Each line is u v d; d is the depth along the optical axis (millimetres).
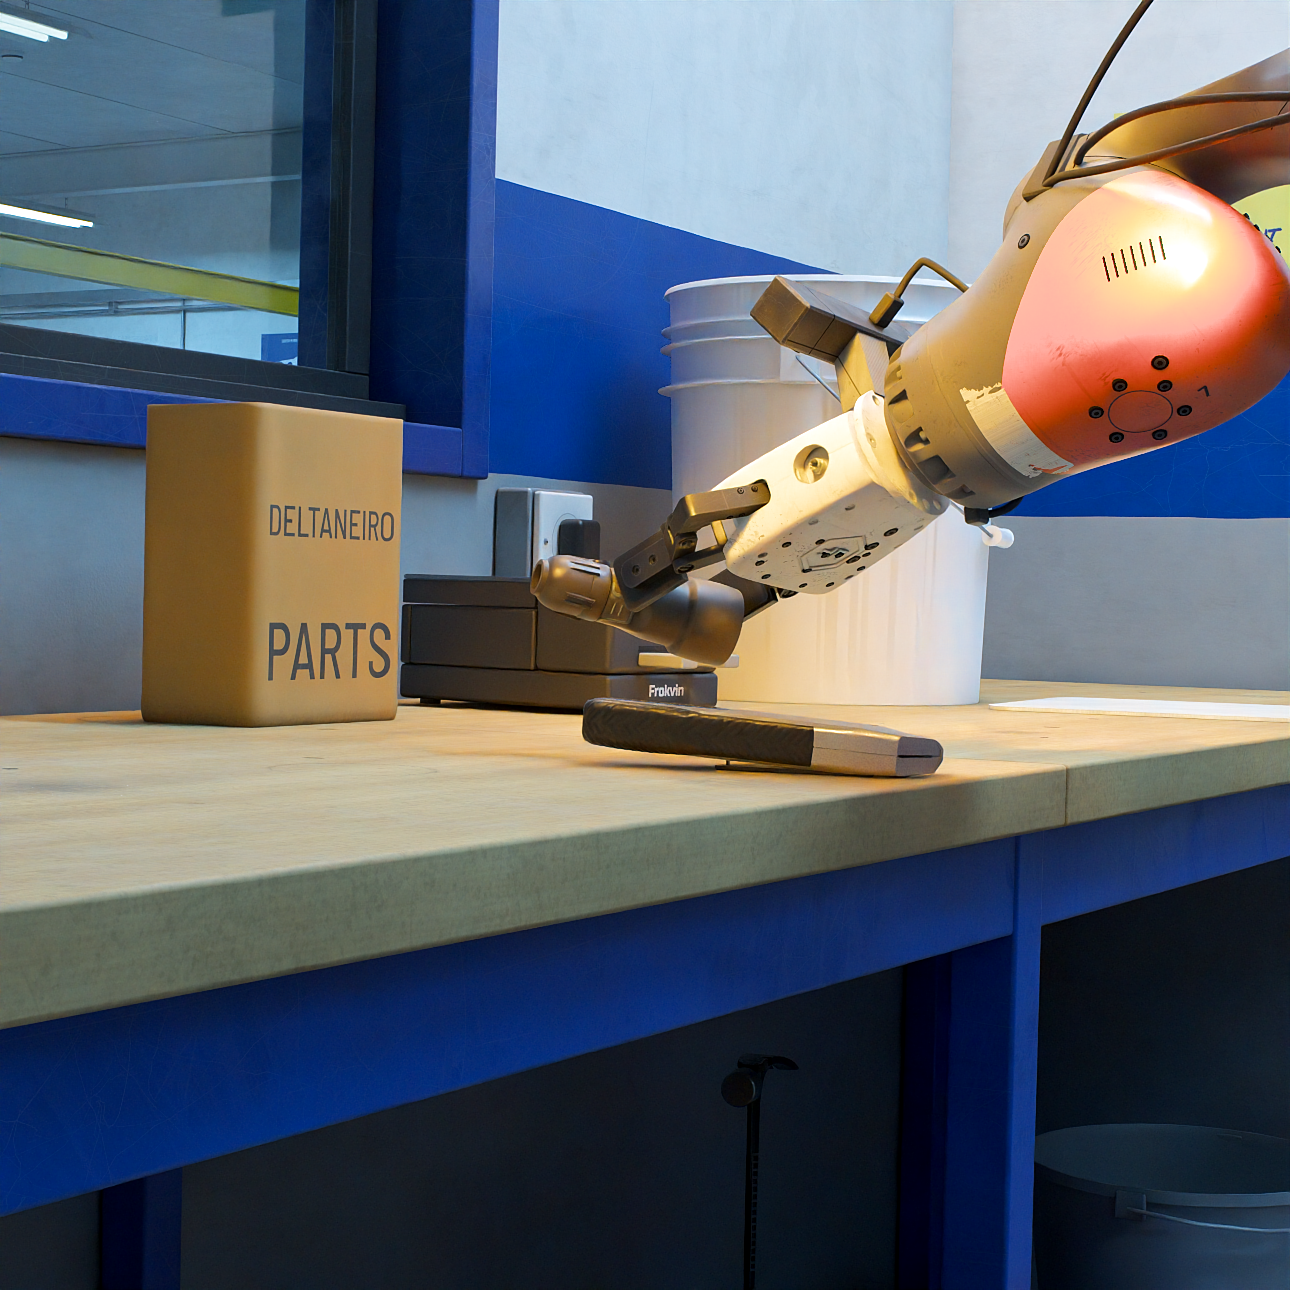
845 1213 2787
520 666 1855
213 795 1062
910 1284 2896
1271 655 2760
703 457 2157
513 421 2158
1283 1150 2540
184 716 1590
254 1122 824
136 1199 1716
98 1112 759
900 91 2821
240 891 780
